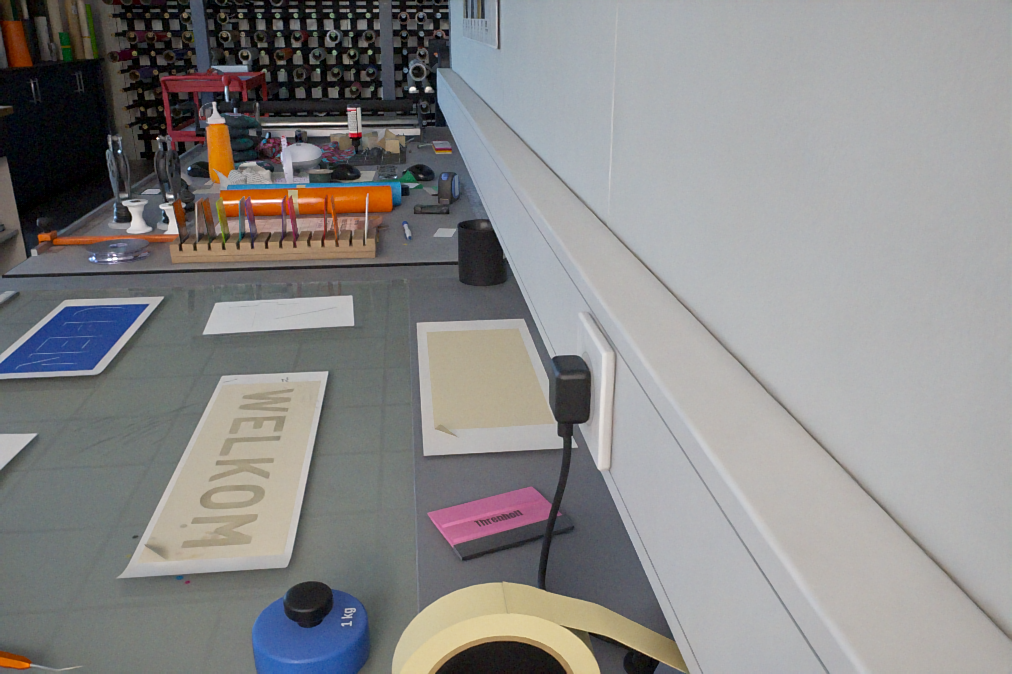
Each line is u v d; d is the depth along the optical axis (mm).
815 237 393
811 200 395
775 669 314
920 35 307
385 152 2644
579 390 572
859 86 350
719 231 514
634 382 500
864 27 344
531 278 909
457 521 719
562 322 732
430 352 1097
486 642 429
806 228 401
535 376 1023
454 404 950
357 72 8351
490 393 977
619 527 722
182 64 8186
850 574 295
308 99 8364
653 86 637
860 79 349
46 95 6469
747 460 371
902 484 330
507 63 1513
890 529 321
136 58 8034
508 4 1466
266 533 713
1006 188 266
